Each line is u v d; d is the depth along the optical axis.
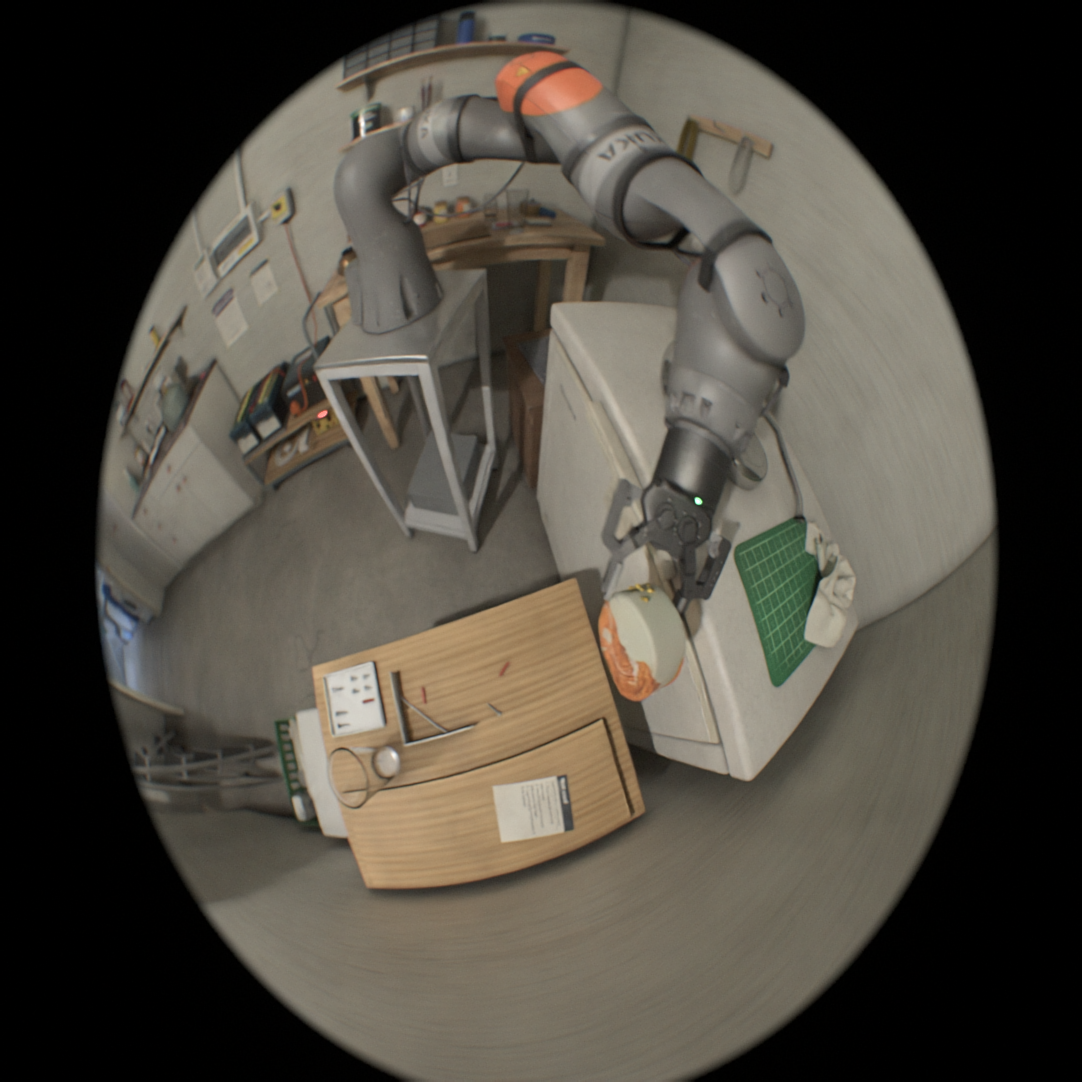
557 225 0.883
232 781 0.636
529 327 1.714
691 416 0.224
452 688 0.533
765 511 0.454
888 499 0.332
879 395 0.286
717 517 0.434
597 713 0.541
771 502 0.465
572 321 0.587
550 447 0.952
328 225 0.631
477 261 0.853
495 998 0.119
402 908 0.300
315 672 0.496
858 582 0.471
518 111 0.134
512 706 0.533
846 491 0.480
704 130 0.304
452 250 0.736
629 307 0.651
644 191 0.153
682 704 0.476
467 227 0.816
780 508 0.464
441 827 0.418
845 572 0.380
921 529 0.222
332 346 0.516
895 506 0.310
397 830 0.399
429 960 0.175
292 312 0.859
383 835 0.388
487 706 0.528
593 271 1.400
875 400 0.305
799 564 0.421
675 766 0.627
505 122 0.185
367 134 0.306
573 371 0.622
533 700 0.541
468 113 0.156
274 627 1.040
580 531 0.856
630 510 0.473
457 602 1.211
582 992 0.120
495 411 1.590
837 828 0.122
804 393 0.544
